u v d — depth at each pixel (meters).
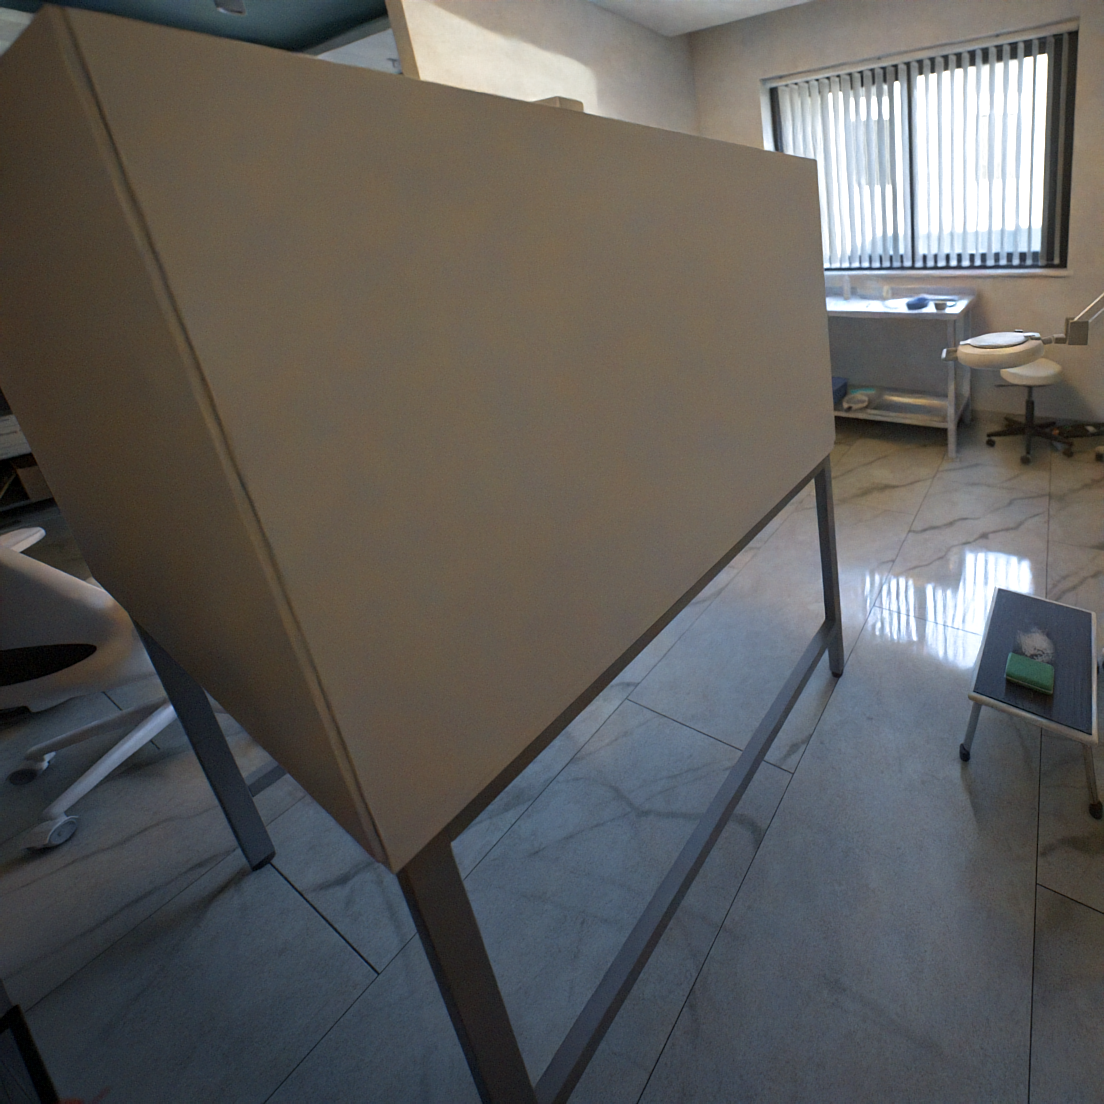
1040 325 3.069
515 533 0.572
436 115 0.483
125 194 0.330
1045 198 2.956
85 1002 0.928
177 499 0.468
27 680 1.127
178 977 0.954
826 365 1.285
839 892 1.026
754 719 1.397
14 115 0.391
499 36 2.363
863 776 1.238
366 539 0.449
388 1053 0.851
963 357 1.152
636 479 0.731
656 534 0.772
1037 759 1.256
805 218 1.149
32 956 0.994
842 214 3.487
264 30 3.314
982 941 0.945
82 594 1.126
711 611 1.803
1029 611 1.455
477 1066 0.578
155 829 1.204
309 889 1.075
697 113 3.663
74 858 1.154
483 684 0.548
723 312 0.895
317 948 0.984
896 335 3.467
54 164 0.375
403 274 0.465
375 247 0.445
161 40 0.337
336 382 0.426
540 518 0.599
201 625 0.571
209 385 0.363
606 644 0.696
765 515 1.082
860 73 3.278
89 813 1.247
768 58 3.354
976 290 3.173
